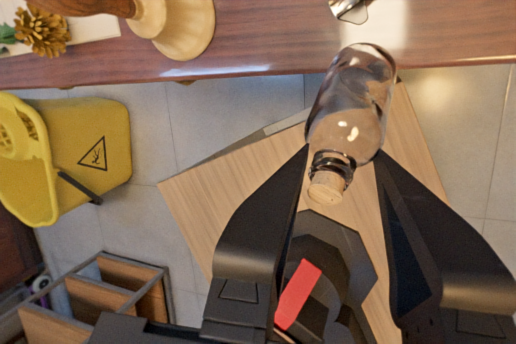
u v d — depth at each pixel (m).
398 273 0.120
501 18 0.220
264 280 0.092
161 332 0.090
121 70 0.356
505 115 0.895
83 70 0.377
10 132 1.002
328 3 0.258
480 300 0.083
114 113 1.319
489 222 0.995
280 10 0.273
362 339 0.509
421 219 0.104
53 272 2.050
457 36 0.233
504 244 0.999
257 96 1.156
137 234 1.629
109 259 1.696
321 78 1.053
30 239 1.970
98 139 1.257
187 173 0.567
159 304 1.637
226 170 0.534
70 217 1.800
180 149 1.359
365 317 0.516
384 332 0.516
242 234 0.098
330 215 0.488
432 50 0.241
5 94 1.020
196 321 1.668
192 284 1.590
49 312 1.327
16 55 0.412
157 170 1.444
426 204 0.110
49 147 1.041
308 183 0.486
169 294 1.646
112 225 1.682
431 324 0.091
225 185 0.544
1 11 0.396
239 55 0.300
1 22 0.402
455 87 0.919
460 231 0.098
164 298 1.708
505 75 0.868
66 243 1.895
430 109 0.961
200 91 1.237
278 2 0.272
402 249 0.124
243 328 0.087
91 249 1.819
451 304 0.085
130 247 1.682
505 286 0.082
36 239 2.005
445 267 0.086
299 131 0.466
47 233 1.938
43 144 1.024
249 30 0.289
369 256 0.485
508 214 0.969
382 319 0.510
